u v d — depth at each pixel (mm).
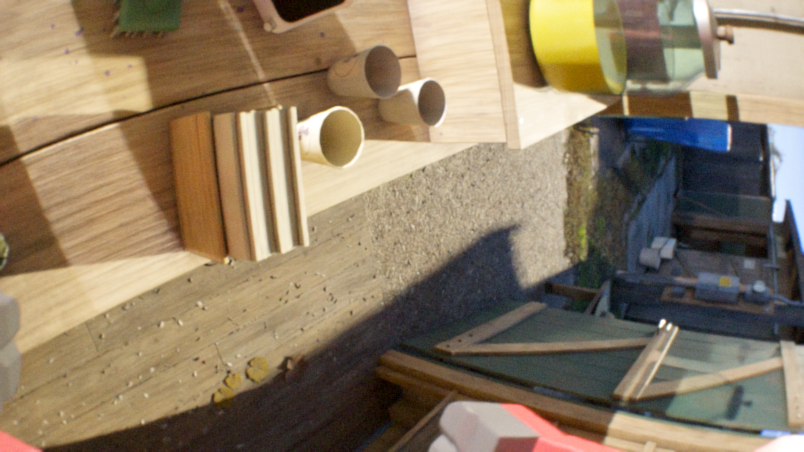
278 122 384
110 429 1150
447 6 612
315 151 477
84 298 365
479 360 1888
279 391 1653
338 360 1866
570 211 3535
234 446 1508
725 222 7195
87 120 353
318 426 1811
